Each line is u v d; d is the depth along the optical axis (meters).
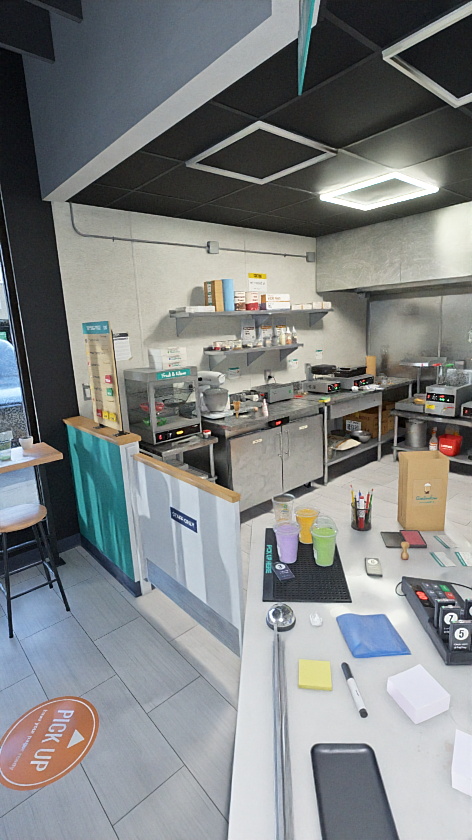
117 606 2.623
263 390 4.144
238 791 0.768
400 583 1.337
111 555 2.937
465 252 3.625
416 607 1.184
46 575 2.800
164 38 1.629
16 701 1.982
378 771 0.777
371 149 2.319
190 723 1.830
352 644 1.070
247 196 3.077
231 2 1.352
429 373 5.149
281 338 4.289
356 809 0.729
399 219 4.001
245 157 2.344
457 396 4.274
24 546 2.918
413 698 0.898
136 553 2.671
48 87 2.491
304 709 0.923
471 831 0.692
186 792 1.561
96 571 3.013
